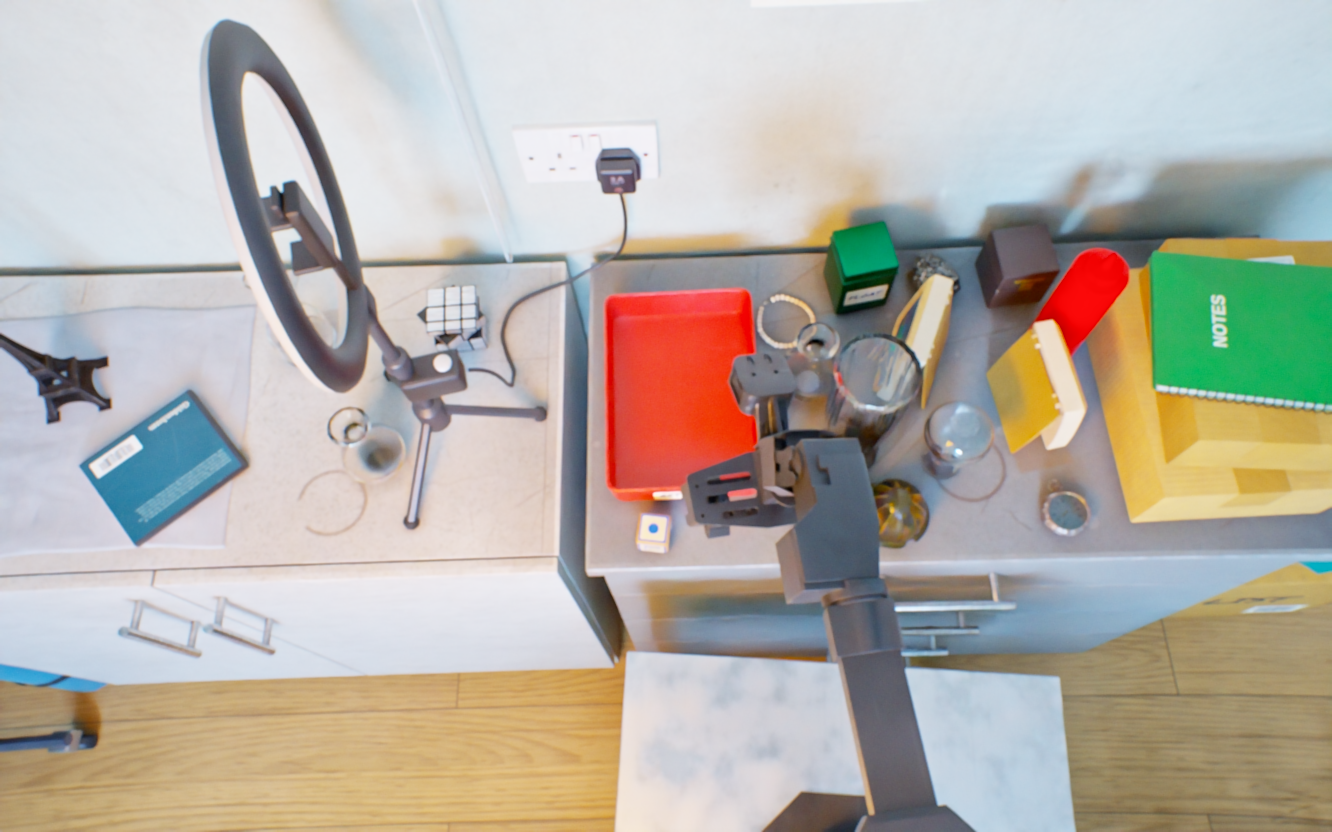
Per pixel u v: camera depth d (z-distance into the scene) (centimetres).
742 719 105.0
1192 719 172.9
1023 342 103.8
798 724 104.6
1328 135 104.1
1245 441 91.5
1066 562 104.2
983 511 105.7
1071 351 109.3
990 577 113.0
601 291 117.7
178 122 97.7
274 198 67.9
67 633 128.6
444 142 101.0
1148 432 99.5
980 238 119.9
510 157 103.4
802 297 116.4
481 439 110.9
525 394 112.8
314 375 65.5
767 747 103.8
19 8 85.3
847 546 66.3
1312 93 98.0
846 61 91.4
